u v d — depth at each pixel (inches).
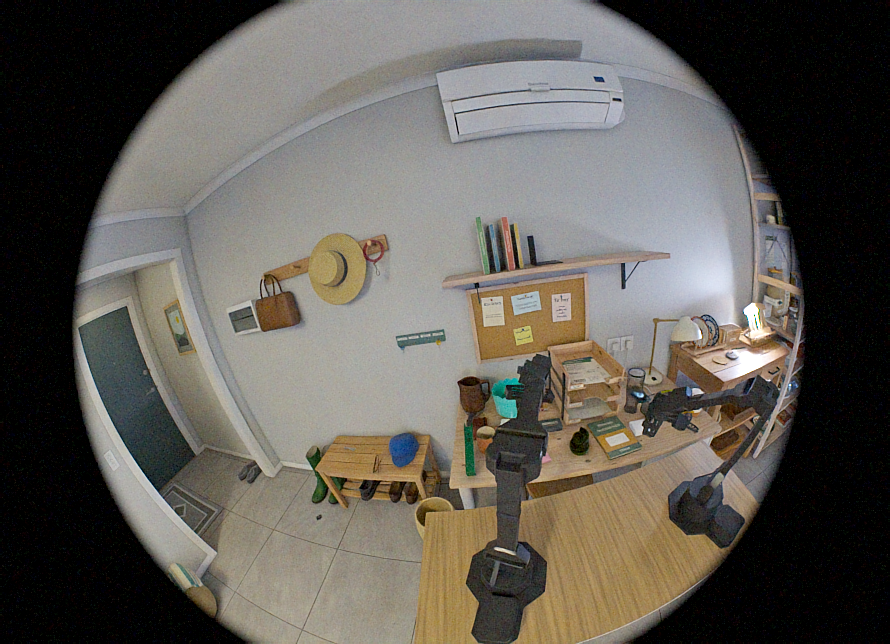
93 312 39.72
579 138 34.72
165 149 22.36
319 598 33.21
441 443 61.91
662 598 8.85
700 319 36.45
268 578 35.86
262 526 51.60
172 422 75.20
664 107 27.35
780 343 27.78
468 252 45.26
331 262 43.45
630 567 14.10
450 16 18.37
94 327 40.44
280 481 70.14
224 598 25.60
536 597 14.83
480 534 23.52
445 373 54.53
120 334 54.71
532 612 13.60
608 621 9.74
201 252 53.04
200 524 47.06
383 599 34.13
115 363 50.75
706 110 23.18
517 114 31.02
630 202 37.06
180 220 48.09
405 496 53.16
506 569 16.31
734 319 39.09
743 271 34.71
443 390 56.12
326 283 44.73
